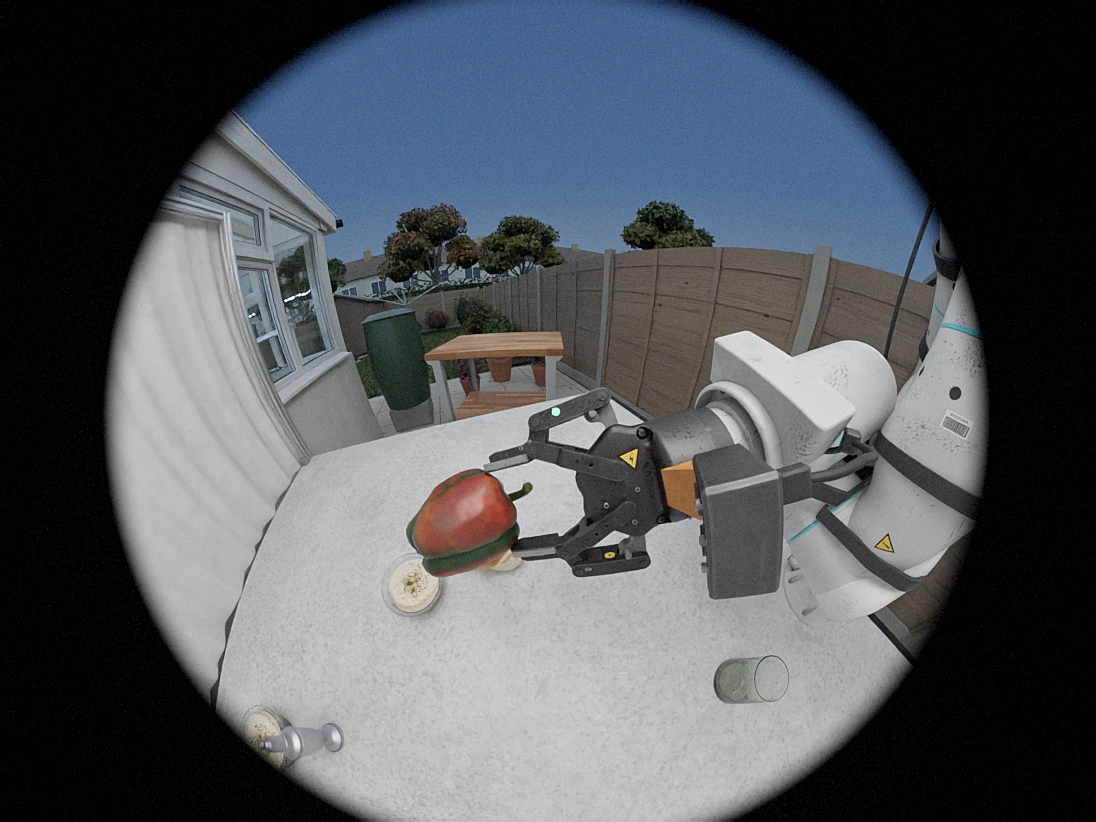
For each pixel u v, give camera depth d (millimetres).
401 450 618
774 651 133
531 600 291
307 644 135
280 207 362
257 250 327
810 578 83
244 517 226
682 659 180
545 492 498
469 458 598
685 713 110
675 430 116
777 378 77
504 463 152
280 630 127
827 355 83
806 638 120
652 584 299
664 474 106
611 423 143
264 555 226
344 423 1200
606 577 321
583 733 113
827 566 70
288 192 353
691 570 307
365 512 408
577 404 141
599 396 136
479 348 1410
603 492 137
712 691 124
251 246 293
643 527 130
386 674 151
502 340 1614
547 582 319
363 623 208
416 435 690
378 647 183
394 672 157
